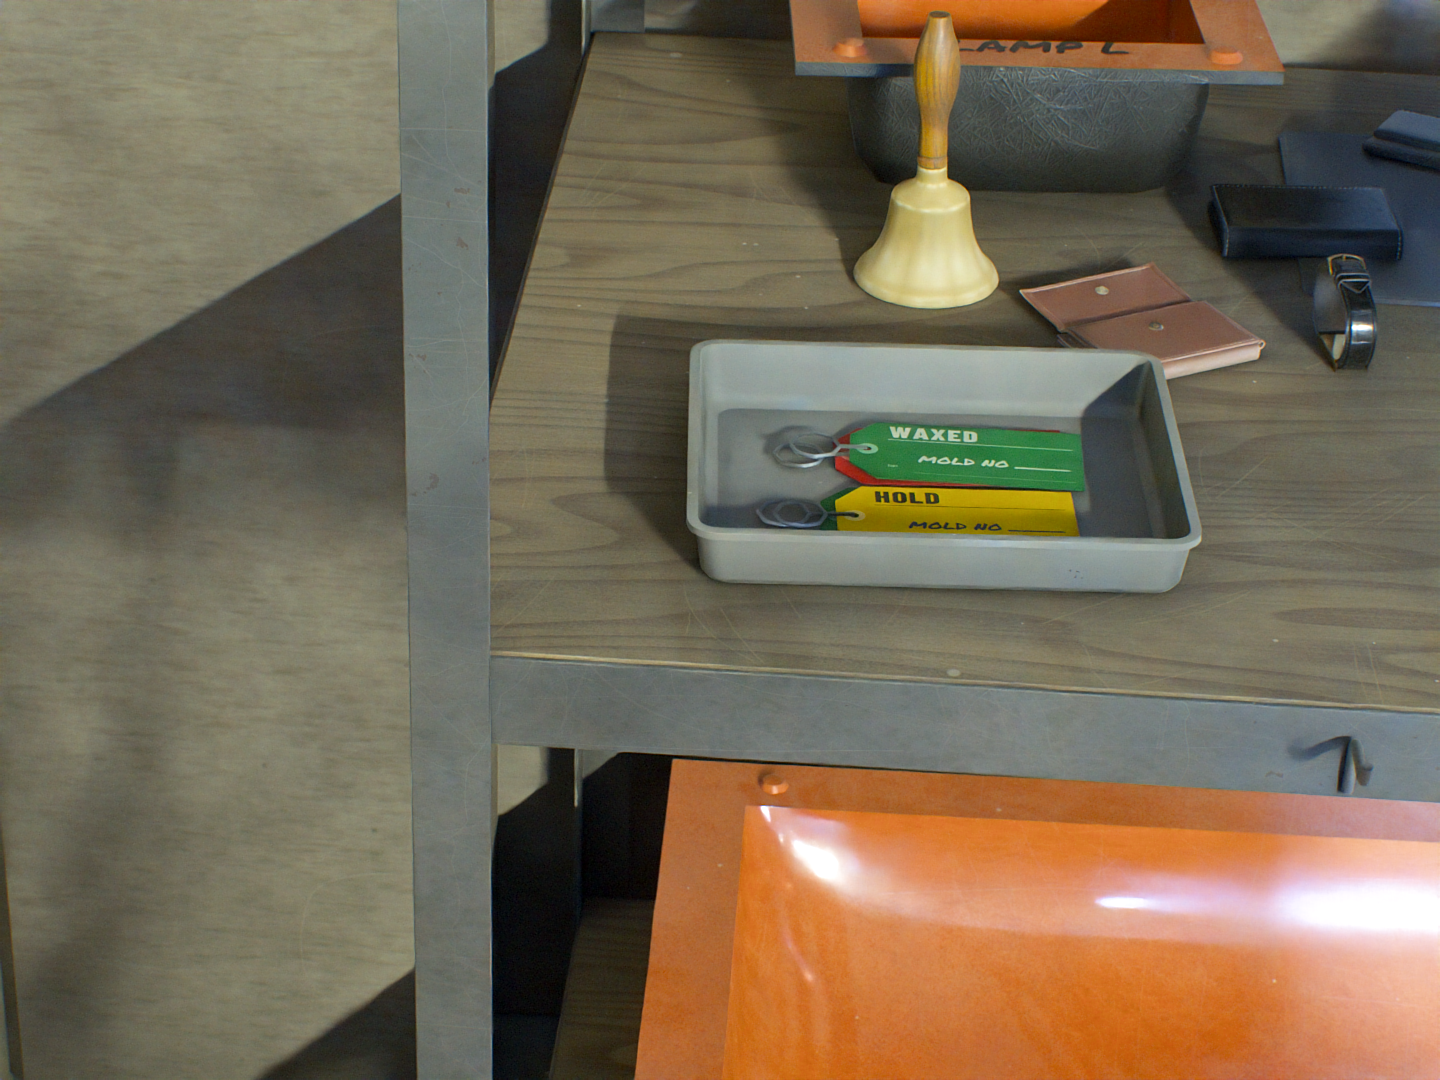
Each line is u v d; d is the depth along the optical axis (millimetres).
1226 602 1698
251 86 2251
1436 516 1779
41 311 2341
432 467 1587
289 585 2432
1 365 2363
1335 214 2050
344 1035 2622
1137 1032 2453
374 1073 2638
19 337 2352
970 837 2480
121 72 2252
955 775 2522
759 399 1859
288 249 2306
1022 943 2487
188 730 2498
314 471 2386
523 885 2715
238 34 2234
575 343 1922
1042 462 1805
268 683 2473
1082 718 1632
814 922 2480
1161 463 1783
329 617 2443
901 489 1774
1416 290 2005
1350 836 2468
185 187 2289
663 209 2080
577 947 2614
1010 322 1960
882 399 1860
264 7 2224
